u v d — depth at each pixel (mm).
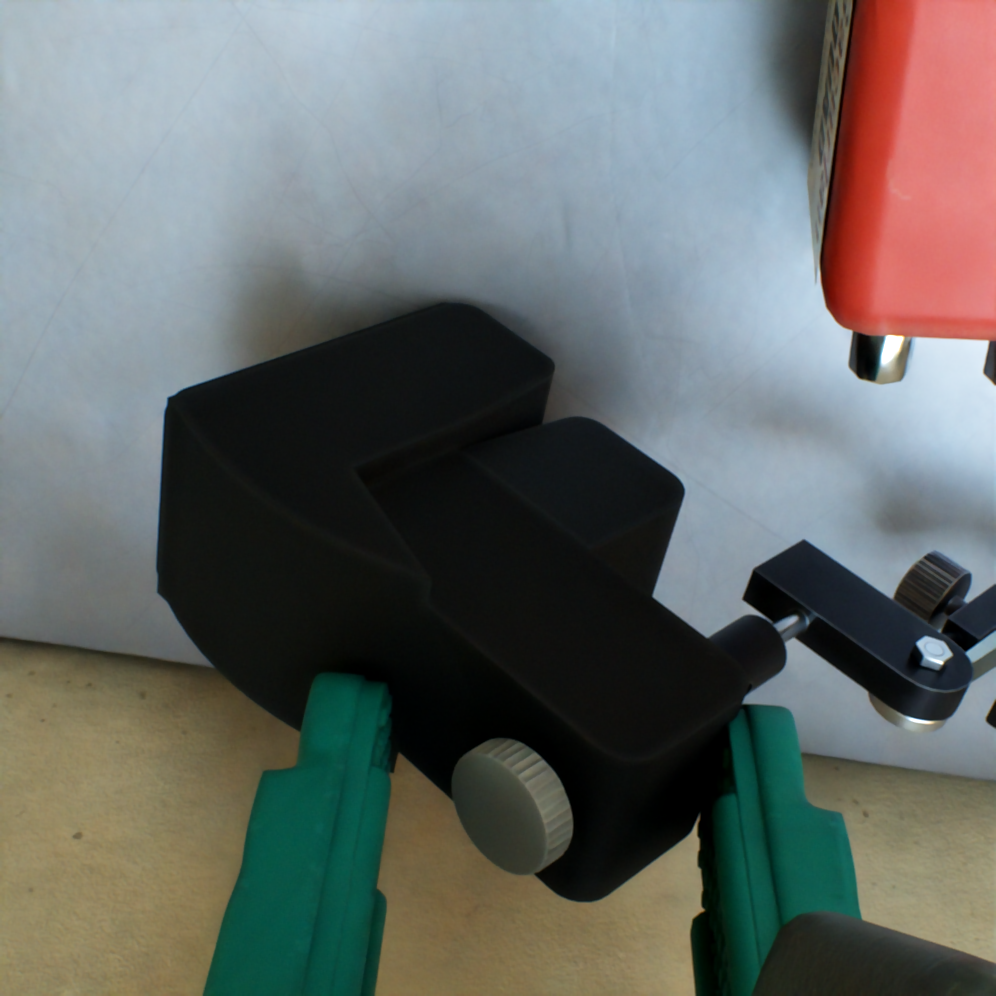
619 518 245
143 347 292
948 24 188
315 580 225
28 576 331
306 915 181
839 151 206
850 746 338
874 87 195
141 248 279
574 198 265
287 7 249
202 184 270
